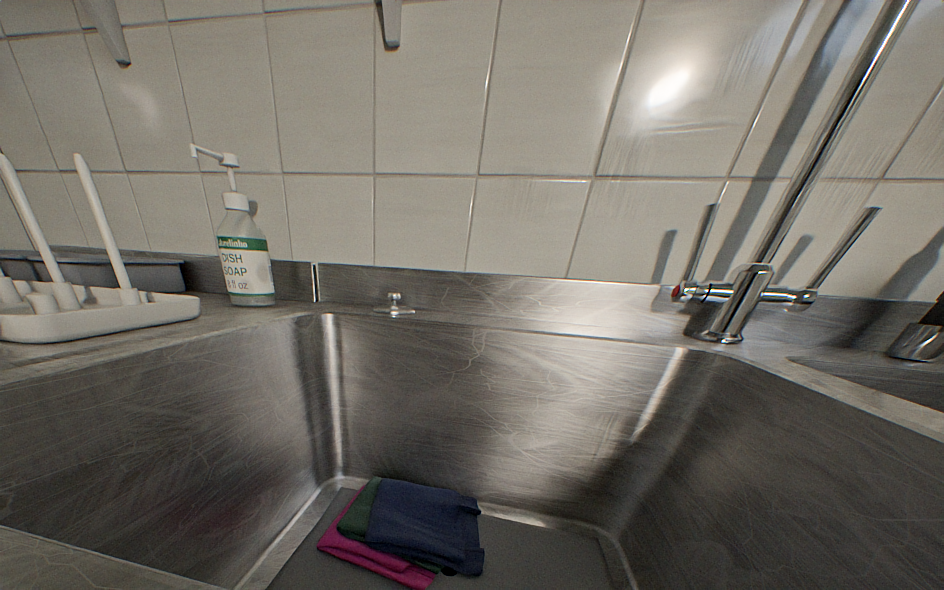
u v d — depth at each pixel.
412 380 0.510
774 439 0.298
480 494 0.581
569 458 0.508
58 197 0.630
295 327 0.458
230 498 0.385
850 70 0.310
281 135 0.494
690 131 0.393
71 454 0.227
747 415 0.333
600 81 0.390
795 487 0.270
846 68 0.344
